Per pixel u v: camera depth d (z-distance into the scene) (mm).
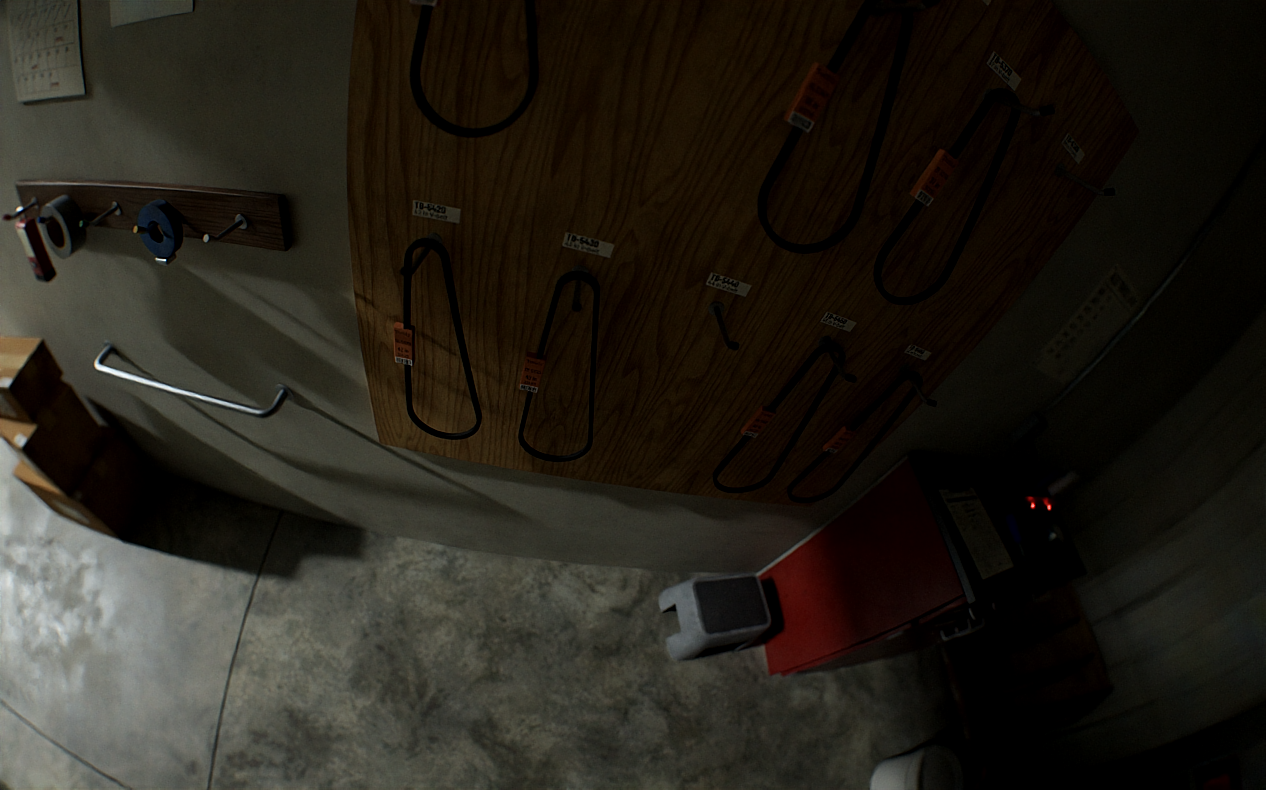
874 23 393
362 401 861
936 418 1045
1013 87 425
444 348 747
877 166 543
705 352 799
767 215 605
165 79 306
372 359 749
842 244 642
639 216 598
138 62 264
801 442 1031
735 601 1423
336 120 448
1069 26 332
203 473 1056
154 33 247
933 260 663
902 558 1065
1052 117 447
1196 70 300
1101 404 1090
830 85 426
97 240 434
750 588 1478
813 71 415
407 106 441
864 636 1110
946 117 477
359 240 571
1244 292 689
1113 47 342
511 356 775
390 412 861
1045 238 616
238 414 858
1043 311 778
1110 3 289
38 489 552
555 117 483
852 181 563
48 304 473
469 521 1280
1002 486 1199
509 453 990
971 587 835
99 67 228
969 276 687
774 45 425
